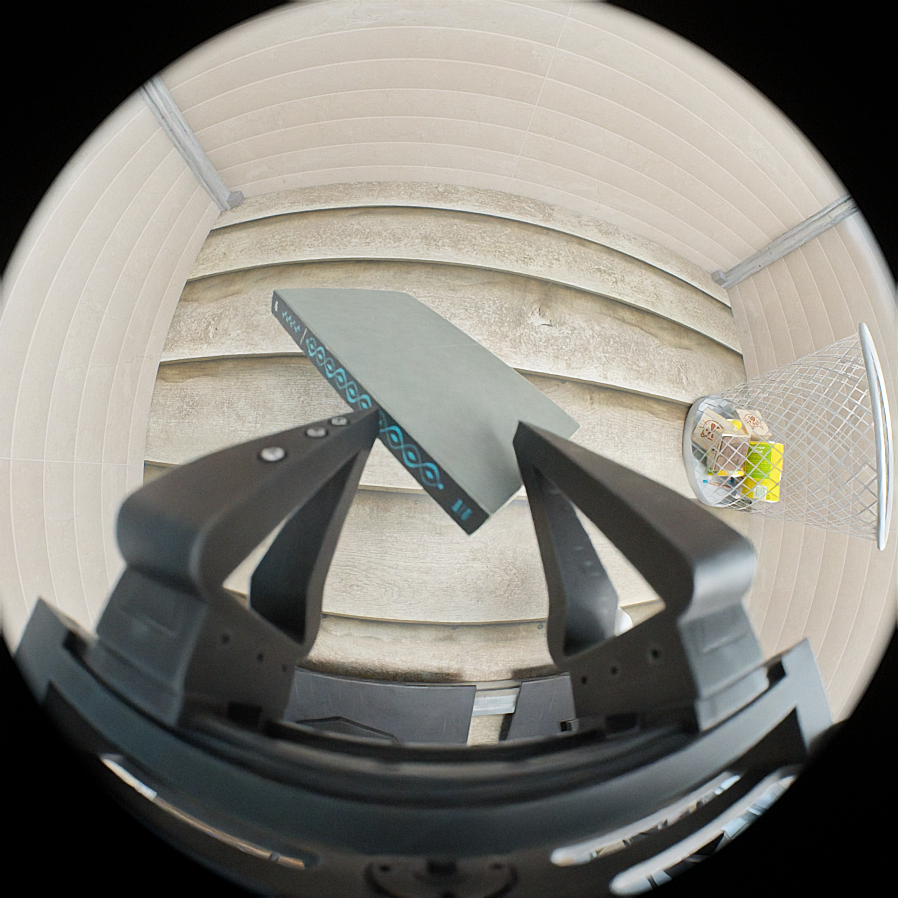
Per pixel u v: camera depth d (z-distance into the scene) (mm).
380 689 303
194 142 183
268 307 364
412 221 392
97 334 195
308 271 373
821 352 233
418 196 397
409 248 388
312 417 363
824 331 215
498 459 100
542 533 76
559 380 395
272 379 360
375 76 172
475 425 109
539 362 394
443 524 370
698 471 412
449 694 311
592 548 69
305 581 57
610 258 423
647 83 114
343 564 355
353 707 298
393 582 360
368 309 149
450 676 357
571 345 400
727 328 449
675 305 432
